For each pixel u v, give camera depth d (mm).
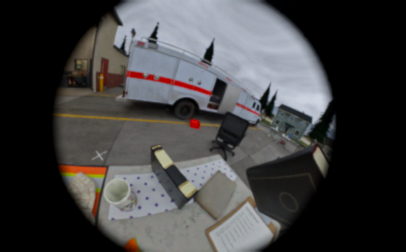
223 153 1830
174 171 224
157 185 279
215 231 163
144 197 218
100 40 1908
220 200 272
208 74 2364
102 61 2759
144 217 160
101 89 3193
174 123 2506
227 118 1411
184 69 2013
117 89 4711
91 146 802
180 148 1595
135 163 969
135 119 1994
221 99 3134
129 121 1814
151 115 2522
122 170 270
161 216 181
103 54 2599
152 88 1922
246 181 1185
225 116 1414
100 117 1467
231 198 296
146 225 141
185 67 1993
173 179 201
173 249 101
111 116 1695
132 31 1004
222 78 2648
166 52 1608
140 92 1830
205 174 403
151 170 333
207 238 142
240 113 4159
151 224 148
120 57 4662
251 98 4012
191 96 2537
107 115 1659
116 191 159
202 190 304
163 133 1868
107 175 217
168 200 239
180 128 2336
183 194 175
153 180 293
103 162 736
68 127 749
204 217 209
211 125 3311
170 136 1851
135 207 175
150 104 3507
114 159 860
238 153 1986
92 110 1550
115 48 3467
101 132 1127
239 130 1319
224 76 2641
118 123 1576
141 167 325
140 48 1309
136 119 2011
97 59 2311
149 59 1529
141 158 1085
